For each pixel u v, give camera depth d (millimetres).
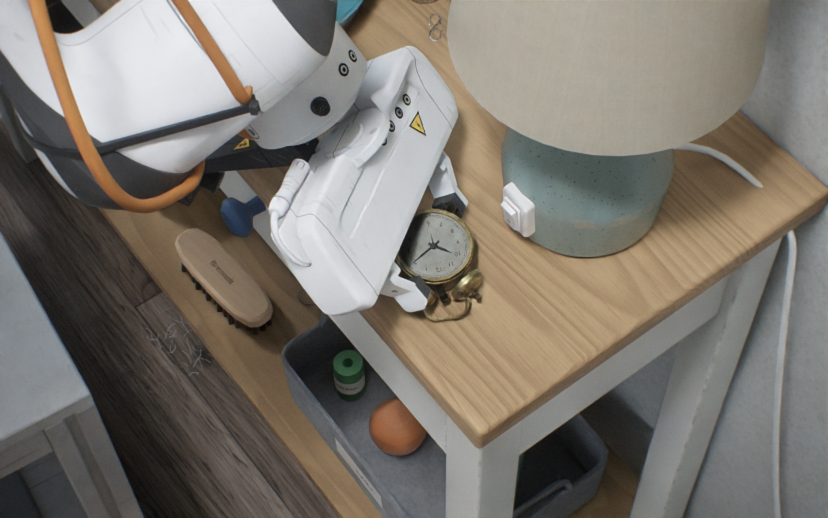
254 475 1778
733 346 1191
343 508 1535
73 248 1978
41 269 1959
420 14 1123
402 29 1115
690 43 764
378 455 1565
